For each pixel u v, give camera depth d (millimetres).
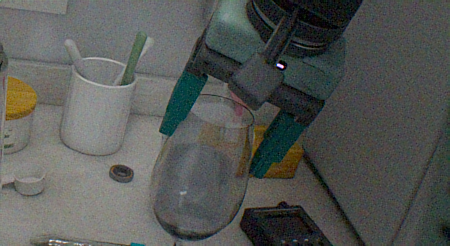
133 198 819
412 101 704
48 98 1001
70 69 984
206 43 469
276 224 761
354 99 830
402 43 737
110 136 887
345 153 834
